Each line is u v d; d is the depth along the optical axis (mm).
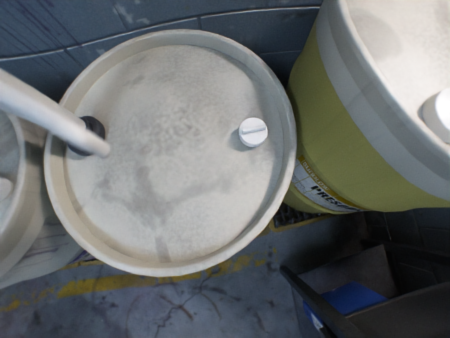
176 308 1066
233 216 356
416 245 815
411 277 864
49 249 420
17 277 400
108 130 387
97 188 361
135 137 383
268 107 403
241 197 362
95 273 1093
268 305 1081
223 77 416
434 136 211
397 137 254
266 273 1125
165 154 377
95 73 401
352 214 1206
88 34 478
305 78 427
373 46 281
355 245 1163
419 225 787
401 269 919
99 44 518
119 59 419
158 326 1037
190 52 432
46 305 1042
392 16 297
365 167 354
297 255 1149
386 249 926
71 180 364
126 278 1095
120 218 350
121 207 354
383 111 249
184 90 407
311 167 545
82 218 348
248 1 502
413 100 260
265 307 1078
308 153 505
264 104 403
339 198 548
